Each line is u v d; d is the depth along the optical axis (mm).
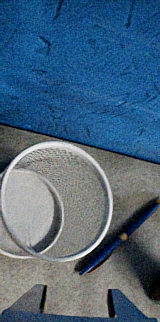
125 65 216
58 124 319
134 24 174
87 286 322
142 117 288
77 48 202
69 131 333
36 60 219
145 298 348
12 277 293
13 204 307
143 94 250
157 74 221
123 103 267
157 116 283
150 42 188
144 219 361
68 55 211
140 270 353
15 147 324
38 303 192
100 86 245
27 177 319
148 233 369
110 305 199
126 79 232
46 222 317
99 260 326
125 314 185
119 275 341
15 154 322
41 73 234
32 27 184
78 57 212
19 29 187
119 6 161
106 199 245
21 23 181
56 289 308
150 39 185
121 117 293
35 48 205
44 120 313
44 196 323
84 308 315
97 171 246
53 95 265
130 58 207
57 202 326
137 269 352
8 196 307
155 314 349
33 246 306
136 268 352
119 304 198
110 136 336
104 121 304
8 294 287
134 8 161
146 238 366
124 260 348
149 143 344
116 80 235
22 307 184
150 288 354
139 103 265
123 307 194
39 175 318
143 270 355
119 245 349
